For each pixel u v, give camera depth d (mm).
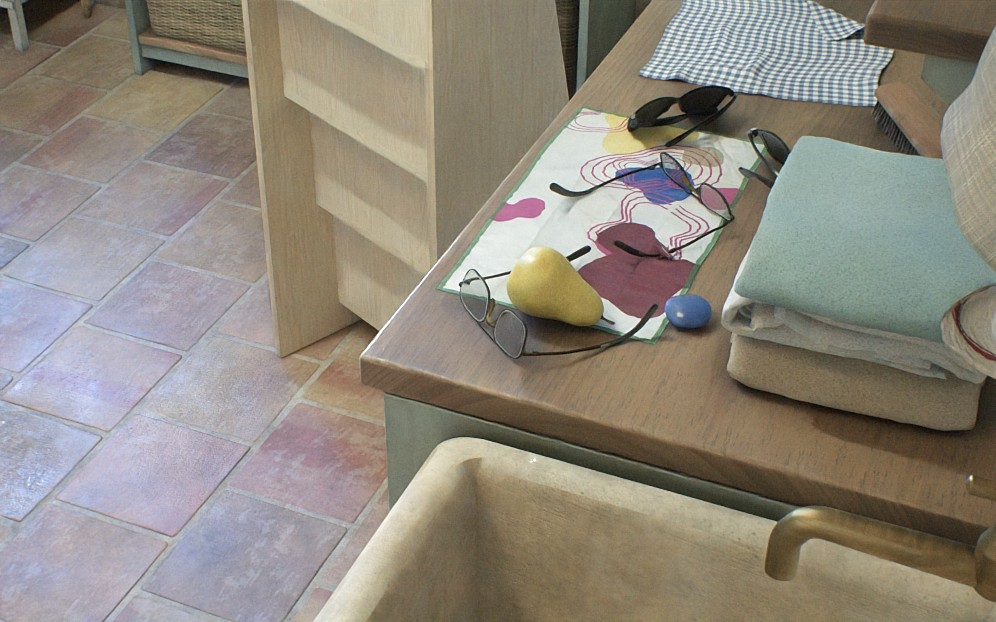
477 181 2338
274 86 2619
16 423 2771
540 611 1417
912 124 1690
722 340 1434
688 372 1395
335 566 2471
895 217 1365
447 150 2264
